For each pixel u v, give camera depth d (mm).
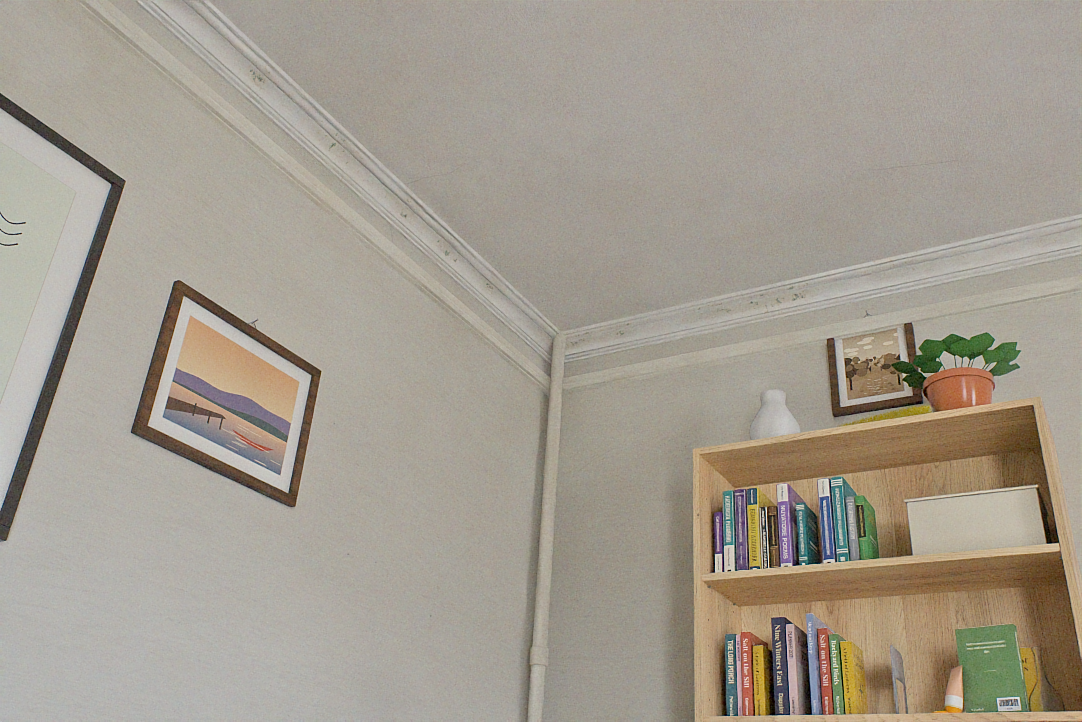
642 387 3201
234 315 2147
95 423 1817
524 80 2336
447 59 2293
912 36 2138
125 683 1770
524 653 2938
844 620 2513
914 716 2091
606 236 2873
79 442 1781
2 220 1723
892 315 2833
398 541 2521
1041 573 2233
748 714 2320
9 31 1816
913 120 2366
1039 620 2289
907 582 2365
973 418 2329
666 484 2996
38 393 1721
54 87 1878
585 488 3140
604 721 2762
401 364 2675
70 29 1935
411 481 2616
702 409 3049
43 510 1696
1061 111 2306
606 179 2642
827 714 2236
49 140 1832
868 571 2309
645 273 3032
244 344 2171
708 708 2360
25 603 1638
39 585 1665
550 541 3035
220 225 2187
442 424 2791
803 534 2447
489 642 2790
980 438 2424
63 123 1880
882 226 2742
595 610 2930
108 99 1984
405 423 2641
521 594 2985
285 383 2259
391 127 2516
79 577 1731
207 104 2194
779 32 2154
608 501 3075
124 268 1940
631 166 2587
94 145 1933
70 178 1860
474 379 2983
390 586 2460
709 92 2329
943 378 2445
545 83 2340
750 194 2657
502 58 2278
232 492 2072
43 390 1723
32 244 1765
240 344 2160
